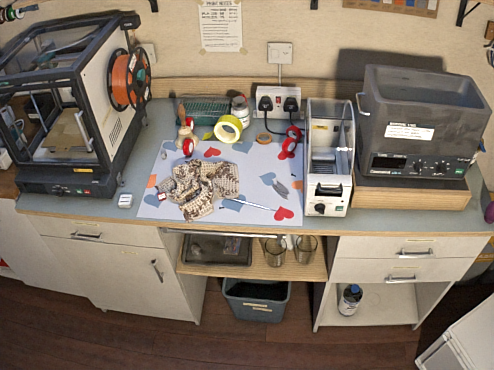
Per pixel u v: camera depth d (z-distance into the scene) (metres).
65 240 1.275
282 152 1.256
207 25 1.270
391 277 1.264
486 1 0.866
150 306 1.617
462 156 0.961
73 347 1.665
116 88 1.045
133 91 1.075
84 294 1.747
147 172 1.217
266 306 1.596
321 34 1.265
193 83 1.438
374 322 1.635
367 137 0.973
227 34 1.293
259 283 1.882
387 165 1.010
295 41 1.296
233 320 1.789
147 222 1.093
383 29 1.218
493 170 1.644
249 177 1.185
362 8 1.163
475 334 1.236
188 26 1.280
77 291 1.734
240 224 1.068
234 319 1.793
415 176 1.035
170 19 1.261
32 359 1.593
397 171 1.023
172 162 1.242
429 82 0.987
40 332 1.707
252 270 1.350
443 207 1.061
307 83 1.399
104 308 1.724
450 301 1.775
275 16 1.231
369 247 1.134
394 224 1.046
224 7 1.216
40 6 1.206
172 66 1.410
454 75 0.960
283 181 1.170
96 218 1.107
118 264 1.353
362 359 1.616
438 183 1.042
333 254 1.211
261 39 1.302
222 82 1.427
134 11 1.238
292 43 1.303
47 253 1.474
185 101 1.474
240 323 1.778
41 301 1.835
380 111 0.887
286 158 1.236
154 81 1.440
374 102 0.890
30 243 1.433
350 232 1.048
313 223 1.062
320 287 1.545
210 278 1.953
